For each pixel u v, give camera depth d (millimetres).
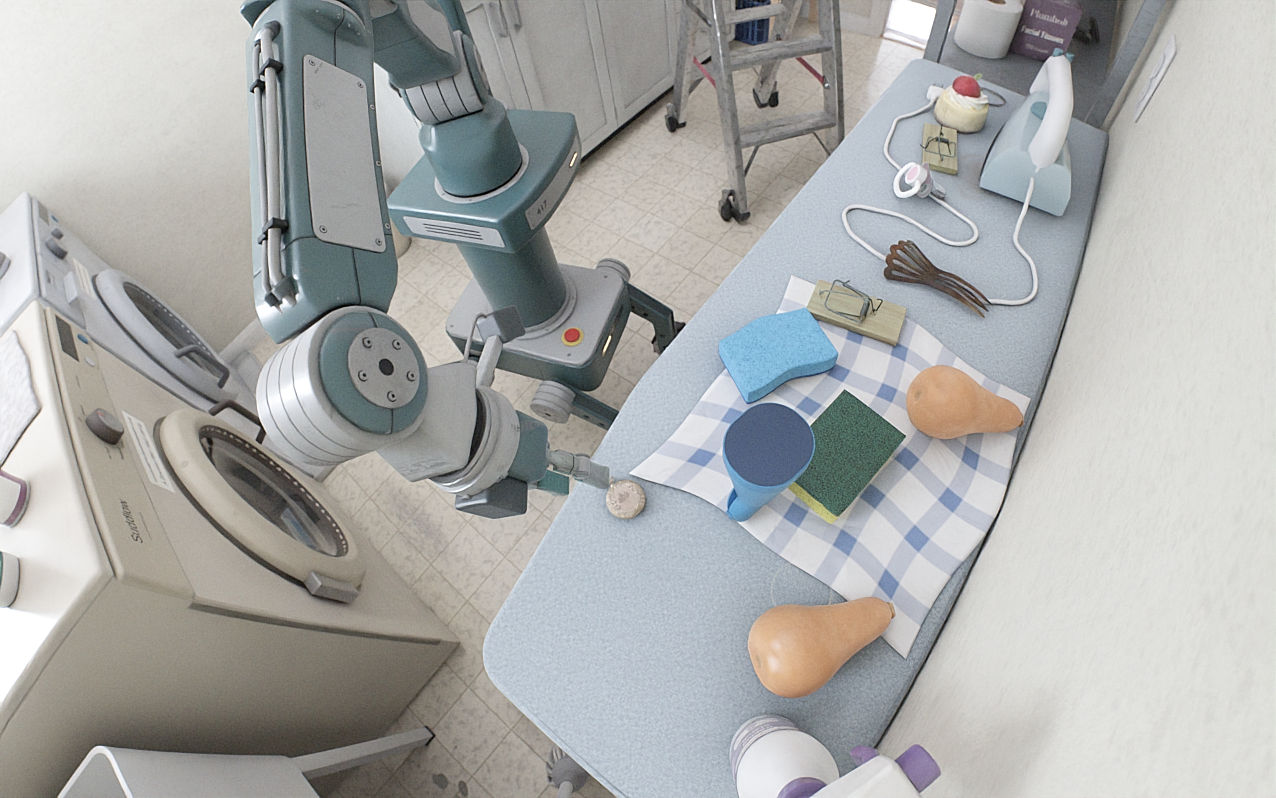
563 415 1105
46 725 367
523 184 801
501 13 1324
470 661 1204
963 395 409
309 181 235
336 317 229
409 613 1099
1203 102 327
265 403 226
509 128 769
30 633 357
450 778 1061
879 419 444
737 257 1767
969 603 368
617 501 456
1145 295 329
